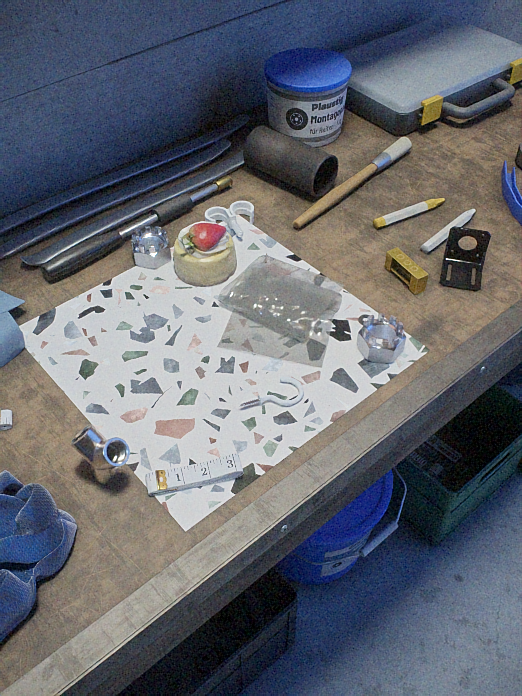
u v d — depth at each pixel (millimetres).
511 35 1560
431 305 826
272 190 991
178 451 687
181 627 635
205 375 754
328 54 1054
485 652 1378
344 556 1371
